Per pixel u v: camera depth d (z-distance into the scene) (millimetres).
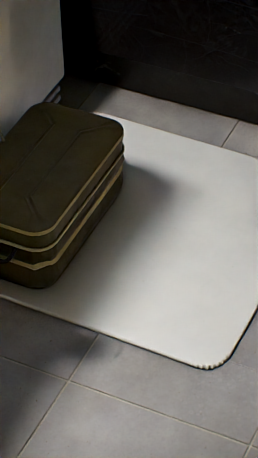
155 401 1921
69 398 1929
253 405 1911
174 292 2077
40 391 1941
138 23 2301
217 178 2286
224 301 2060
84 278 2106
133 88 2495
